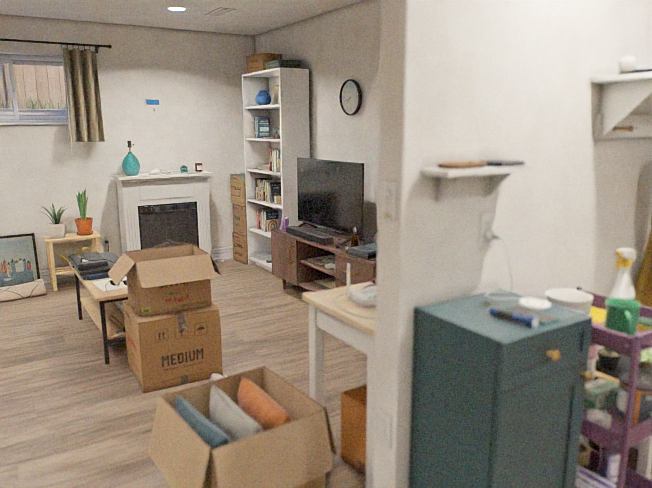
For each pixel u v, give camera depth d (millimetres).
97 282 3635
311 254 4666
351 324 2047
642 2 2150
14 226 4988
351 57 4459
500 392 1528
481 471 1623
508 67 1830
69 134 4994
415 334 1805
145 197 5281
